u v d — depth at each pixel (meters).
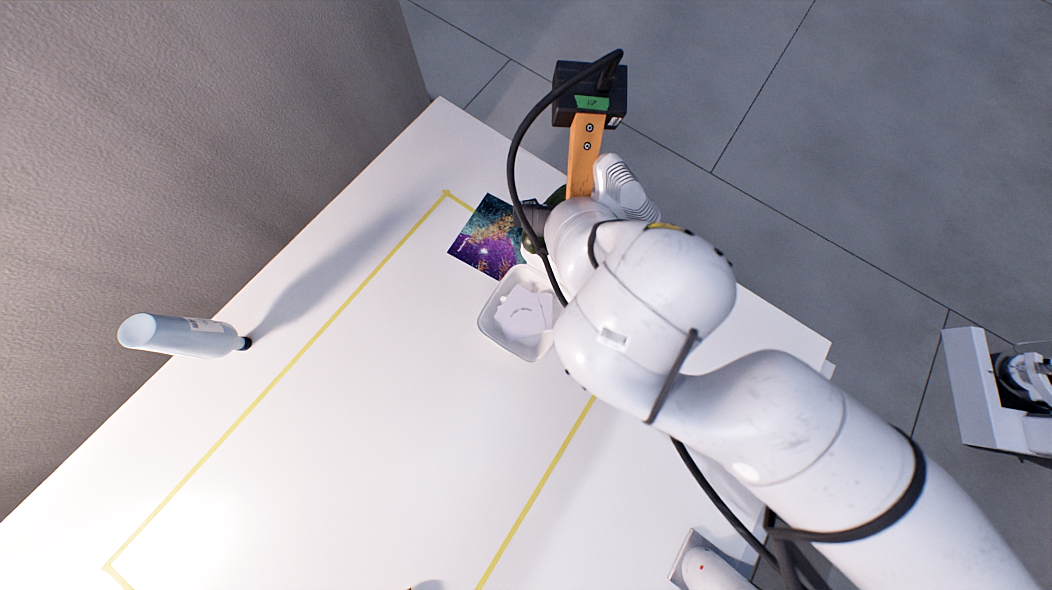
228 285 1.111
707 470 0.748
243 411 0.735
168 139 0.769
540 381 0.784
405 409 0.752
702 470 0.748
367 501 0.700
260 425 0.729
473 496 0.711
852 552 0.143
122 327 0.556
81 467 0.692
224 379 0.752
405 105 1.328
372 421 0.742
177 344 0.595
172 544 0.664
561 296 0.329
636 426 0.766
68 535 0.660
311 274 0.828
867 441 0.141
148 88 0.696
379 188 0.903
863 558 0.141
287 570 0.661
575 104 0.294
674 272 0.150
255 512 0.685
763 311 0.859
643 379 0.168
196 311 1.067
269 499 0.692
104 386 0.959
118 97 0.668
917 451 0.144
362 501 0.699
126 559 0.654
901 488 0.135
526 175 0.937
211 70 0.765
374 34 1.050
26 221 0.659
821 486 0.140
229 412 0.734
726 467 0.167
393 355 0.784
